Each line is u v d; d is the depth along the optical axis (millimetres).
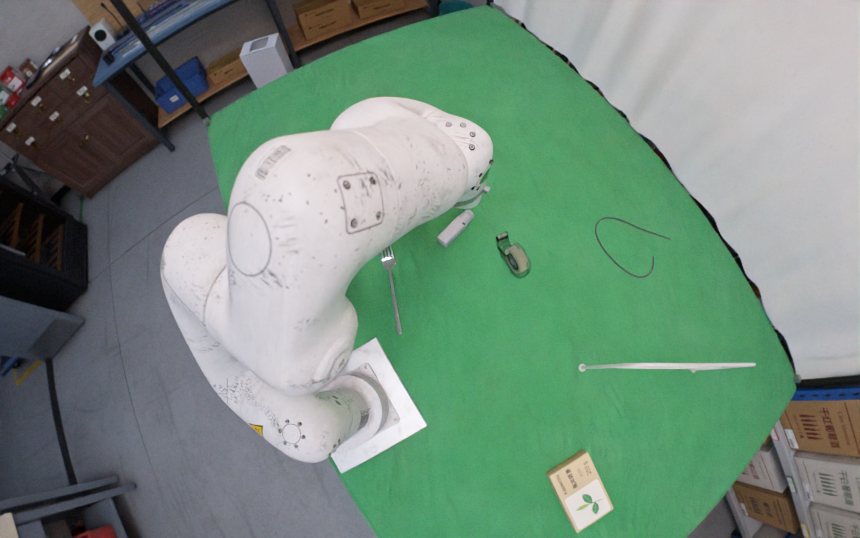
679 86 596
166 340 1412
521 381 589
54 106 992
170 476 1198
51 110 991
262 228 113
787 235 522
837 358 461
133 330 1414
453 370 593
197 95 1741
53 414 1194
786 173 464
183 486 1191
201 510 1163
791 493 730
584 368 570
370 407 486
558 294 641
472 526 506
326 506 1228
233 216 117
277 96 793
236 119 769
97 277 1497
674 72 579
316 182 114
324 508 1225
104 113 1305
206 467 1236
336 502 1237
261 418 288
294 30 1948
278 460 1279
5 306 823
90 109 1204
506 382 588
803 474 693
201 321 169
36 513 530
